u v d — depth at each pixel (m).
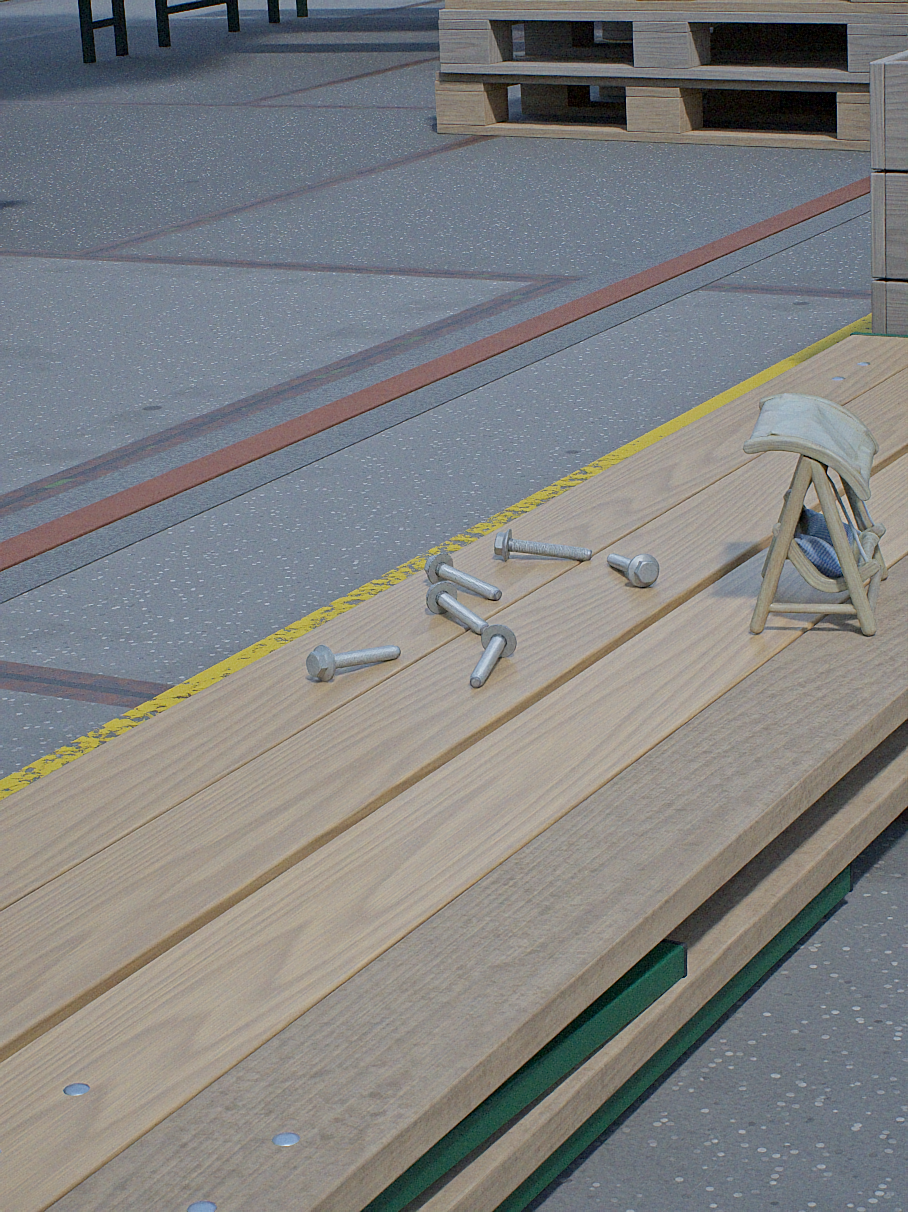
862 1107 1.729
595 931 1.640
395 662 2.152
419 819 1.830
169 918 1.694
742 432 2.808
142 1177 1.382
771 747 1.924
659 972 1.714
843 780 2.064
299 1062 1.495
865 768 2.086
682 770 1.890
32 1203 1.362
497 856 1.760
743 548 2.403
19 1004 1.586
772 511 2.513
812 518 2.254
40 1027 1.567
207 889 1.735
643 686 2.064
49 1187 1.377
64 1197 1.367
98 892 1.740
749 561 2.364
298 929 1.667
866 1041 1.816
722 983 1.791
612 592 2.299
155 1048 1.521
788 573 2.323
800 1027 1.841
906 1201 1.615
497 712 2.026
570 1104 1.606
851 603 2.233
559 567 2.378
